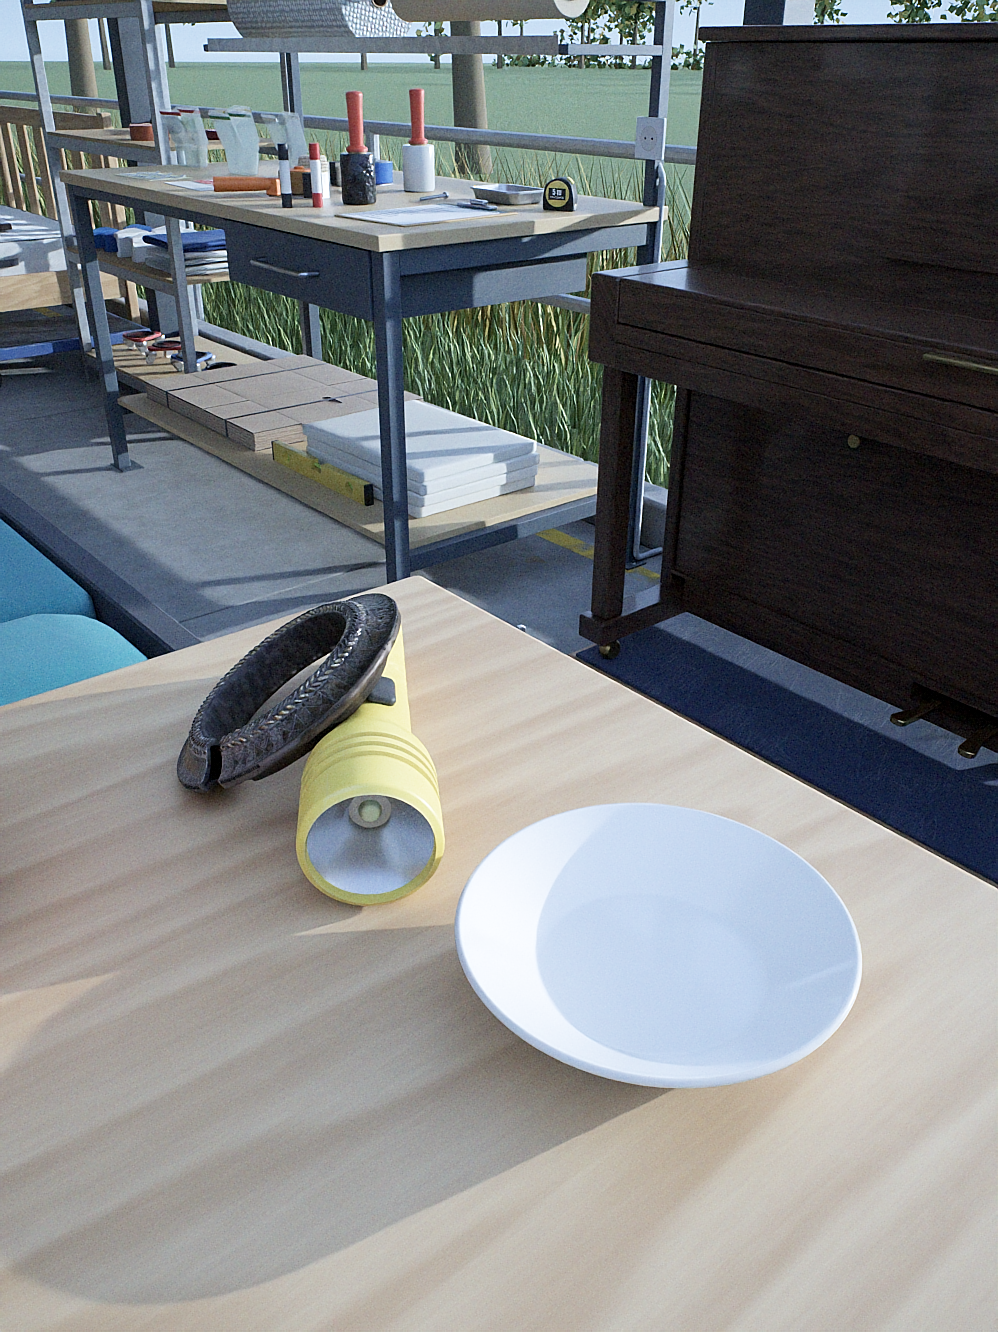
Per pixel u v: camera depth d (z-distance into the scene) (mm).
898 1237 247
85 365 4499
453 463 2607
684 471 2260
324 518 3220
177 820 379
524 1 2378
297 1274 238
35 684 565
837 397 1634
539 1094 280
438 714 441
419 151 2700
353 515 2616
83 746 419
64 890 347
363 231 2137
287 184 2426
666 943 317
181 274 3625
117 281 5010
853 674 2077
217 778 382
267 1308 232
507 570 2906
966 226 1660
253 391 3365
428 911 340
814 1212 252
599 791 396
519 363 4584
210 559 2953
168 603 2715
